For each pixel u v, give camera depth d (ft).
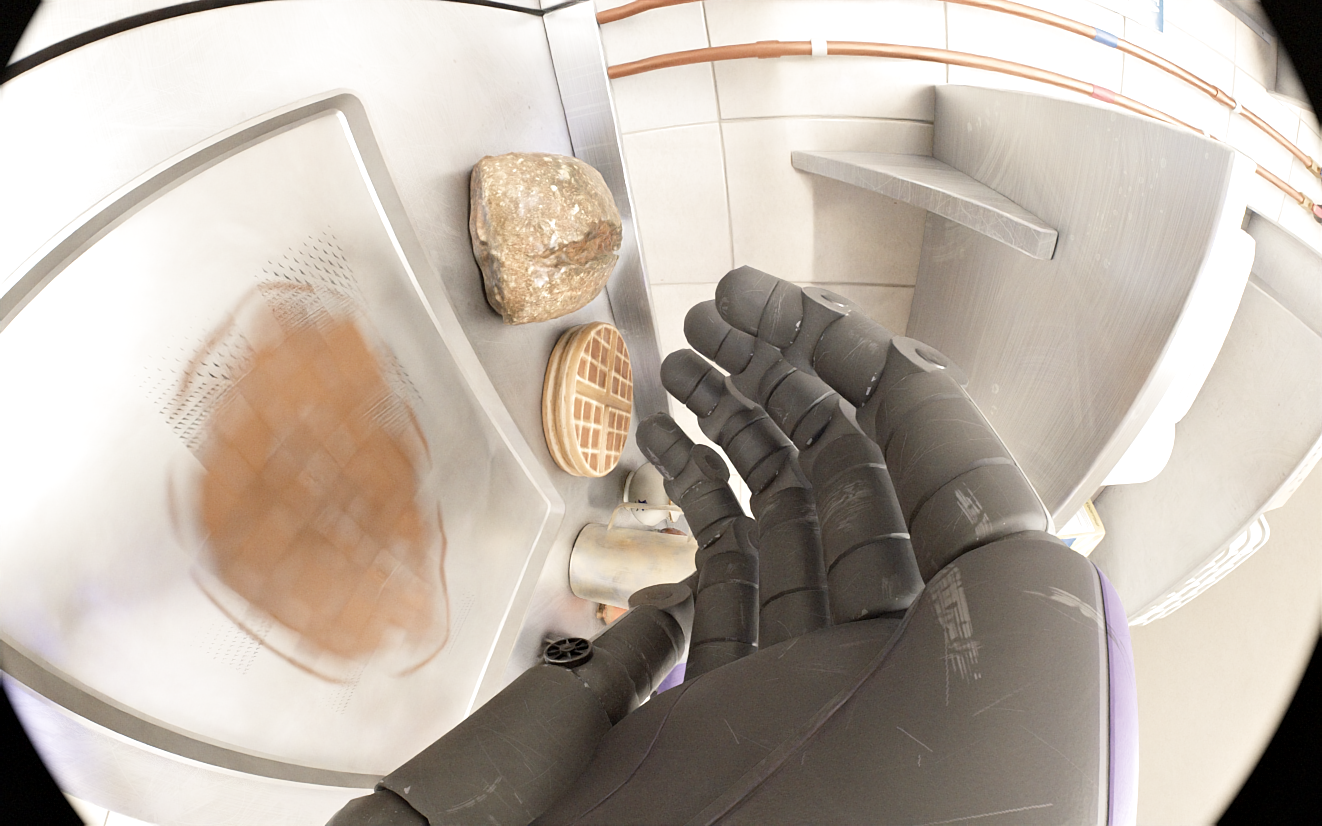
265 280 0.425
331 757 0.405
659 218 1.532
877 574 0.242
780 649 0.212
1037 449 0.593
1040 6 0.556
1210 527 0.667
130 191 0.175
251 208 0.379
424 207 0.746
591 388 1.359
